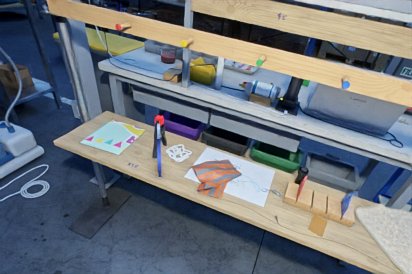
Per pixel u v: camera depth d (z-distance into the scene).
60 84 2.544
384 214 0.841
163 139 0.980
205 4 0.822
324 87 0.885
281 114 0.952
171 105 1.263
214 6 0.815
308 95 1.152
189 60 0.971
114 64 1.134
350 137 0.894
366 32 0.706
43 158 1.685
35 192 1.458
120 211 1.435
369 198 1.806
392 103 0.832
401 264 0.702
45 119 2.037
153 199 1.536
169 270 1.206
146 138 1.018
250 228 1.463
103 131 1.010
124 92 1.534
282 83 1.229
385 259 0.715
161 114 1.601
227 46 0.620
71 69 0.918
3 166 1.488
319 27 0.741
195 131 1.510
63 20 0.815
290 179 0.937
